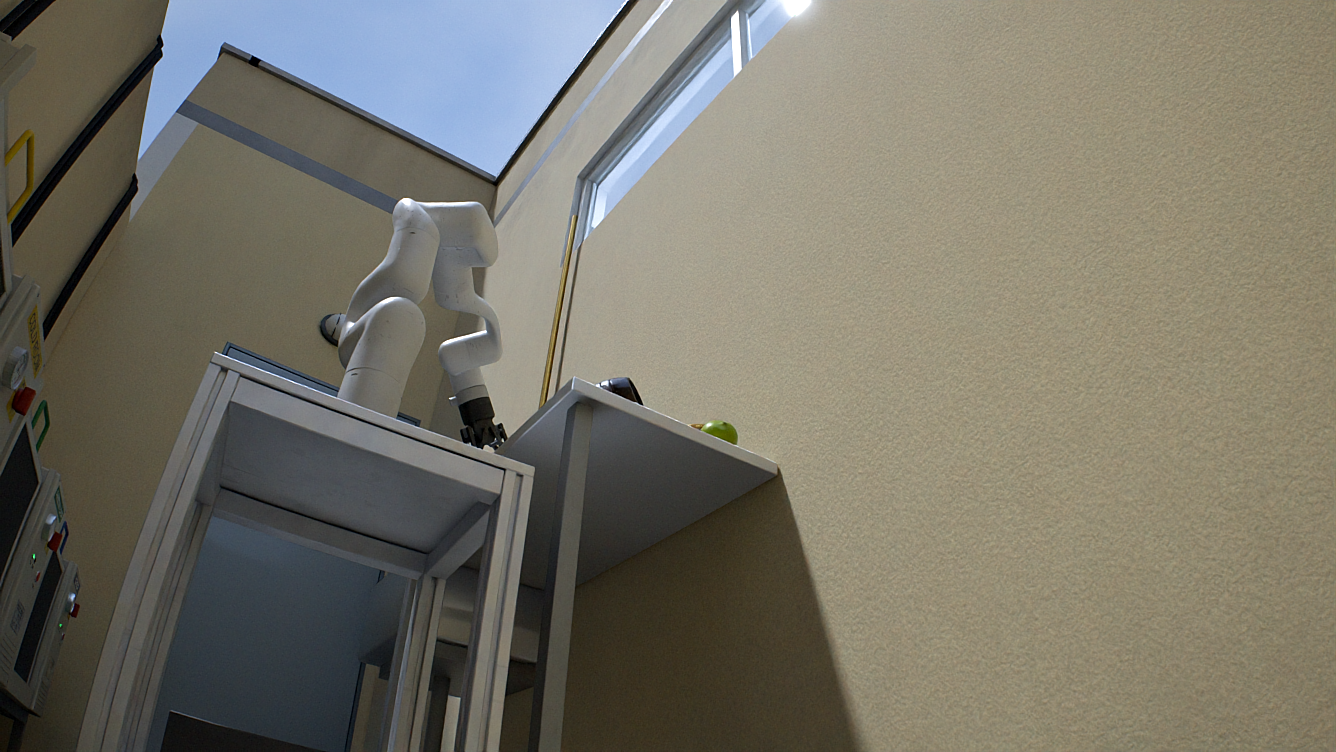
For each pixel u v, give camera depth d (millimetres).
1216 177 790
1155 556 705
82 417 2566
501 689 807
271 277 3440
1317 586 550
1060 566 797
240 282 3319
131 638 607
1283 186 707
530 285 3063
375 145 4257
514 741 1690
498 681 810
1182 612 656
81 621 2233
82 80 1805
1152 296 821
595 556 1582
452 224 1358
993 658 819
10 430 992
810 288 1429
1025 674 776
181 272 3136
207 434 755
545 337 2630
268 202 3614
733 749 1105
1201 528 674
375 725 2657
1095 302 889
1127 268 864
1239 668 583
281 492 1050
